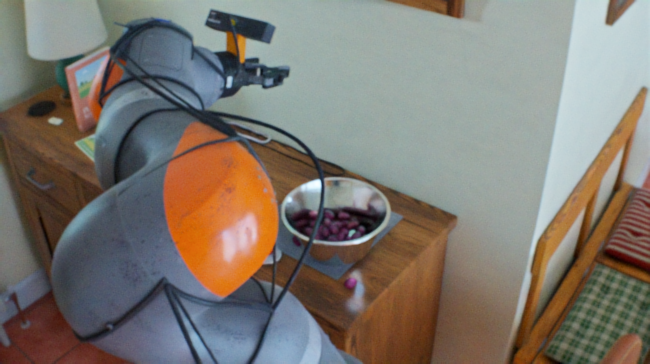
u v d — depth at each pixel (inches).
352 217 61.57
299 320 26.86
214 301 22.21
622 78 72.29
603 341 68.42
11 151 83.42
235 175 21.60
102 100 33.73
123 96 28.69
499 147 57.47
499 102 55.33
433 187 64.54
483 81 55.36
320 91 68.06
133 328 21.65
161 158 22.75
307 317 27.72
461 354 73.32
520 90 53.47
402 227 61.90
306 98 69.82
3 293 96.96
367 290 55.16
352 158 69.72
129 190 21.50
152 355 23.19
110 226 20.85
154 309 21.17
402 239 60.48
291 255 58.90
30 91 90.01
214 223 20.77
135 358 23.25
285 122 73.67
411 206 64.52
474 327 69.97
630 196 93.13
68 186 75.61
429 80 58.89
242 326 25.24
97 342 22.38
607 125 73.08
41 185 77.82
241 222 21.25
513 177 57.98
